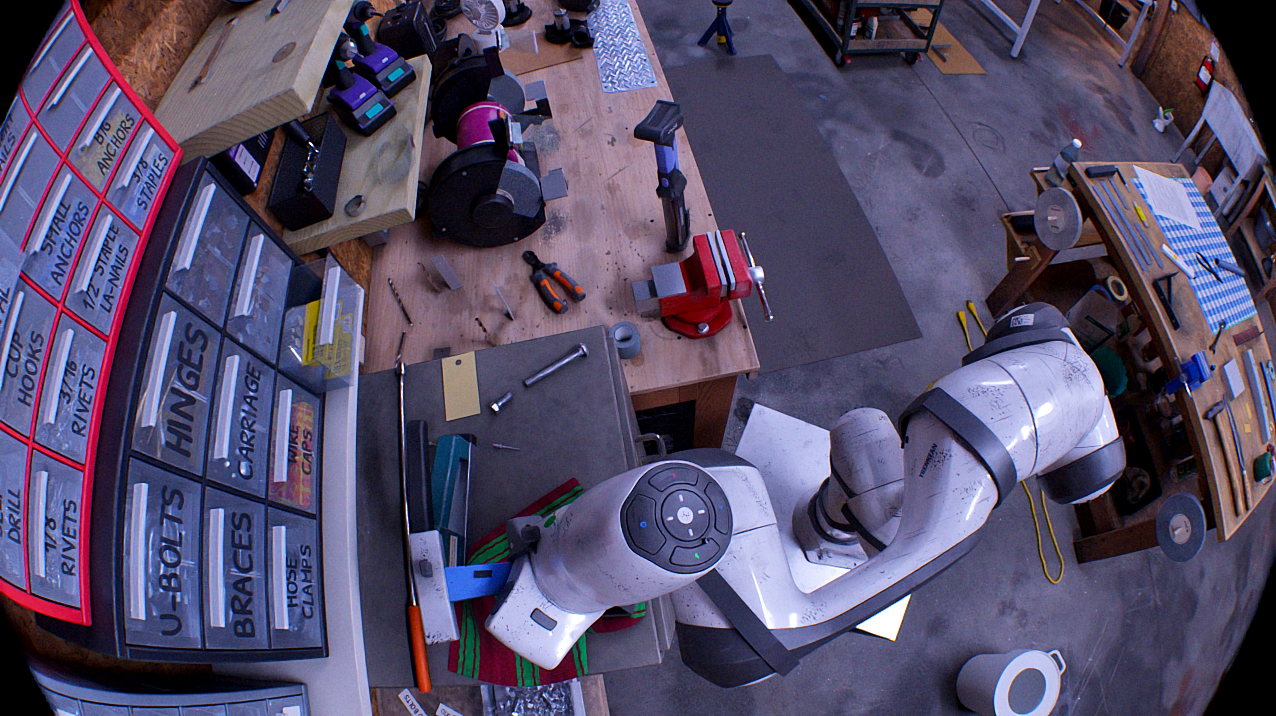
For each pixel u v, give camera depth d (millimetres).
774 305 2008
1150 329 1102
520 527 487
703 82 2579
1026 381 351
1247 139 1266
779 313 1993
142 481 346
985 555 1550
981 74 2519
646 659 566
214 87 464
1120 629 1330
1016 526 1571
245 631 366
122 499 272
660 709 1484
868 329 1931
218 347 421
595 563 317
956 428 353
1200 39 1540
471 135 1042
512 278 1133
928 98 2439
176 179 397
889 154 2284
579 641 568
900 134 2335
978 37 2684
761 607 346
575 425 690
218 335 427
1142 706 1154
